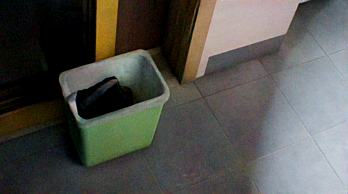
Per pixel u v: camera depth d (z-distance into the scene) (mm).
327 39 2186
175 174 1719
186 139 1803
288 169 1788
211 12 1659
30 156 1681
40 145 1710
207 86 1949
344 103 1994
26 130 1731
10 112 1631
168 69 1965
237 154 1796
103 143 1592
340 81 2058
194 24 1673
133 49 1929
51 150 1705
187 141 1799
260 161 1792
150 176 1702
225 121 1869
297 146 1848
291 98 1971
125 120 1534
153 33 1907
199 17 1651
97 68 1565
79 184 1650
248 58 2031
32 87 1698
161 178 1704
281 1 1813
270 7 1812
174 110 1866
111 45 1594
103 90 1470
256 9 1782
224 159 1778
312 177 1781
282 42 2135
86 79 1581
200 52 1819
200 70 1937
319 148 1857
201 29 1710
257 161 1790
